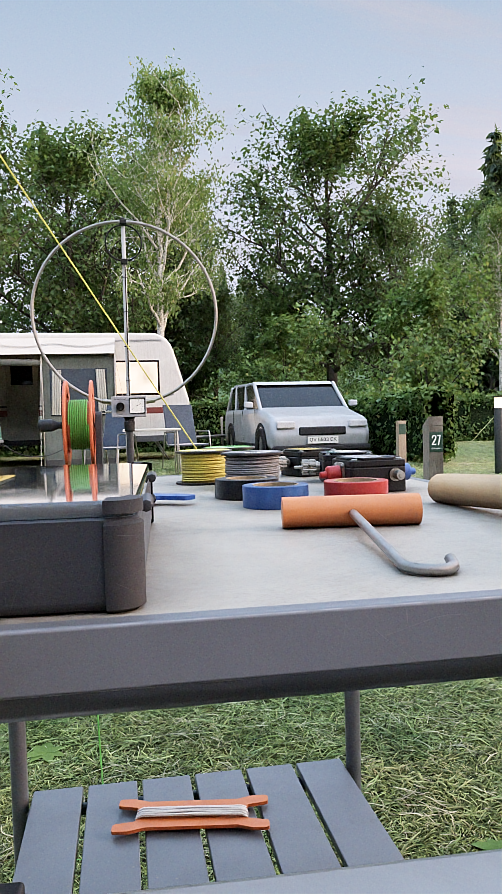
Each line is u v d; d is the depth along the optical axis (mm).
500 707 1989
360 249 28924
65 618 293
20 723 964
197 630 287
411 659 303
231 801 941
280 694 332
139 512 315
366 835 872
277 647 292
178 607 305
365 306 30229
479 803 1502
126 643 282
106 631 281
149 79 19896
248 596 321
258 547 442
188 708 2043
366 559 396
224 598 319
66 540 294
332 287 32600
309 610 295
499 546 424
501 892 222
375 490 644
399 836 1381
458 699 2054
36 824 915
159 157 21310
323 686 333
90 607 297
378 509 506
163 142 21799
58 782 1638
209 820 897
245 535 489
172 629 285
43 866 827
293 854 838
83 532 294
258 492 623
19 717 312
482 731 1840
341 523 509
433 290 22011
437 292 21313
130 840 875
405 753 1726
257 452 796
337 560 396
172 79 20021
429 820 1414
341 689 337
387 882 229
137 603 300
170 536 493
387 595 316
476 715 1898
